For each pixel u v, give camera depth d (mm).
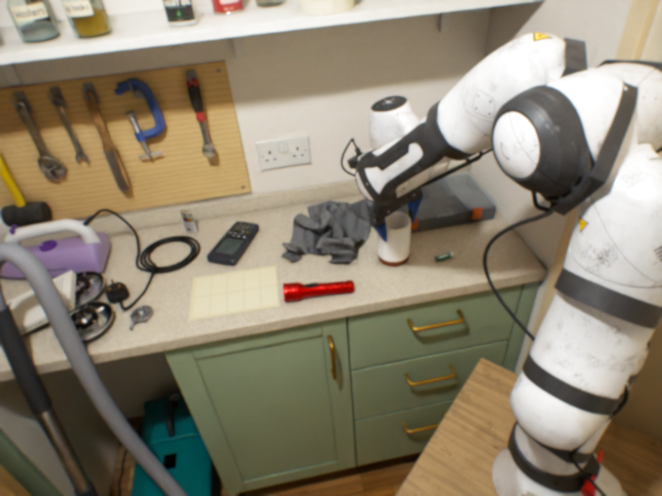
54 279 1141
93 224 1336
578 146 444
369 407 1374
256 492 1652
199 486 1474
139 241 1328
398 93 1289
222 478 1459
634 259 465
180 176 1302
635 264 467
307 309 1080
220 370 1161
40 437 1313
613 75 473
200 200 1373
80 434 1541
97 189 1279
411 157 714
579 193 466
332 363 1157
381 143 905
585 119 446
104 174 1257
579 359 547
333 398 1313
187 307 1110
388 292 1106
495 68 558
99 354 1022
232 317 1075
